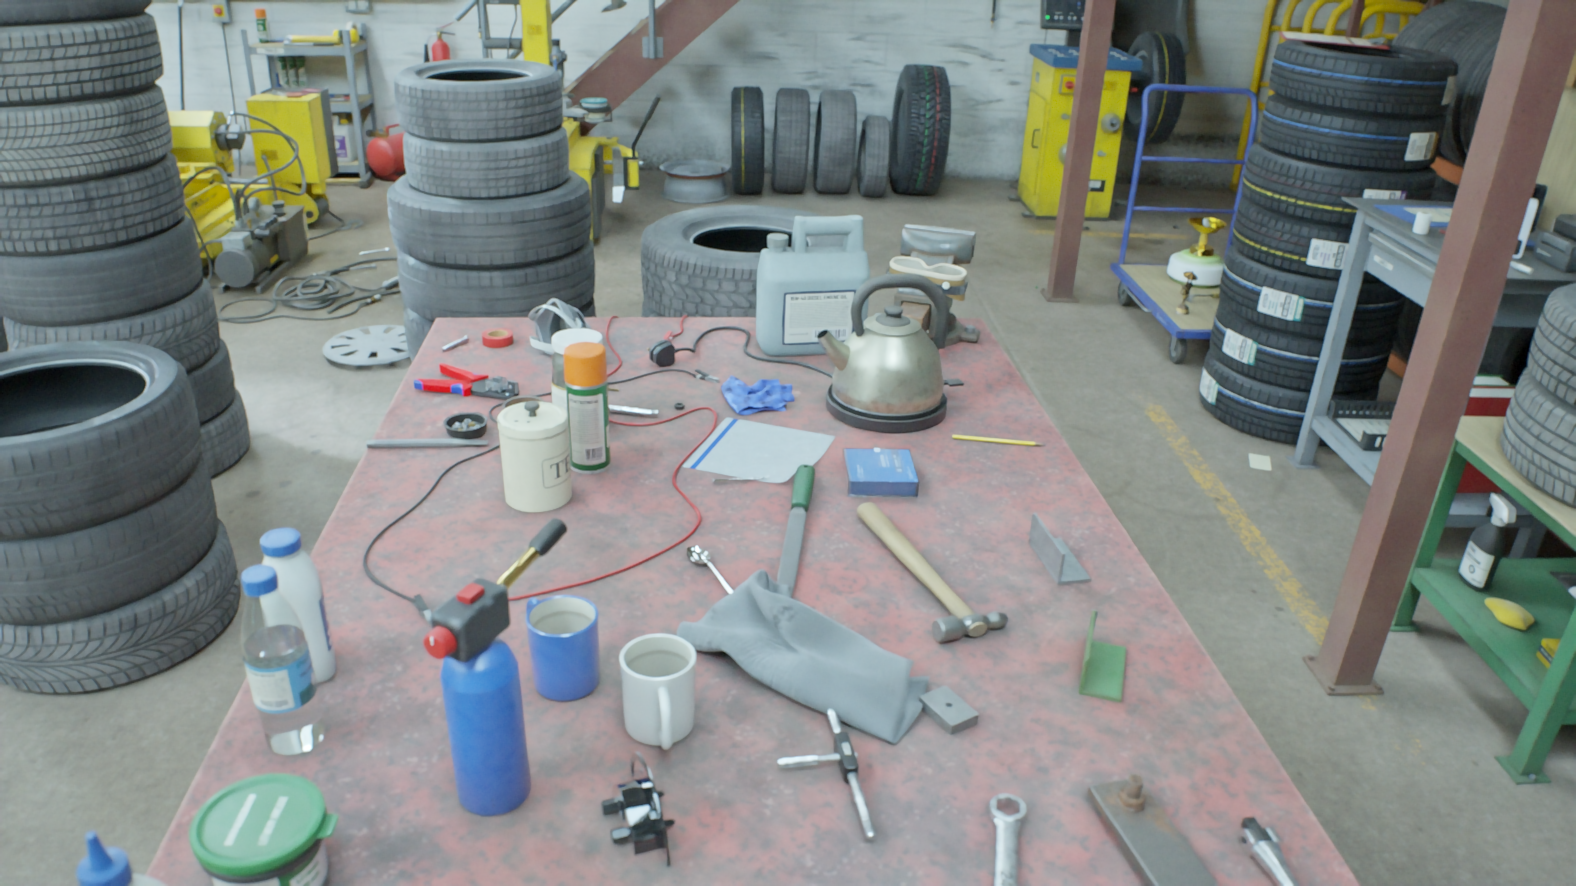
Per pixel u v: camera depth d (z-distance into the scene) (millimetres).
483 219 3426
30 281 2994
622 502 1712
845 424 1982
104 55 2861
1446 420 2427
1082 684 1333
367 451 1831
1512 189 2189
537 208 3484
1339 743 2589
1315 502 3634
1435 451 2462
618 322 2391
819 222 2178
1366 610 2659
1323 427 3709
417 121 3410
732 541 1623
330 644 1300
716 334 2347
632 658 1251
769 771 1208
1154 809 1141
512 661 1086
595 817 1139
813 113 7232
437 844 1097
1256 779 1217
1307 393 3920
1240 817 1165
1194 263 4959
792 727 1272
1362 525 2647
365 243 5776
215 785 1153
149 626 2584
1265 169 3759
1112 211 6632
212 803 1014
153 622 2590
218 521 2911
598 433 1762
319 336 4618
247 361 4365
